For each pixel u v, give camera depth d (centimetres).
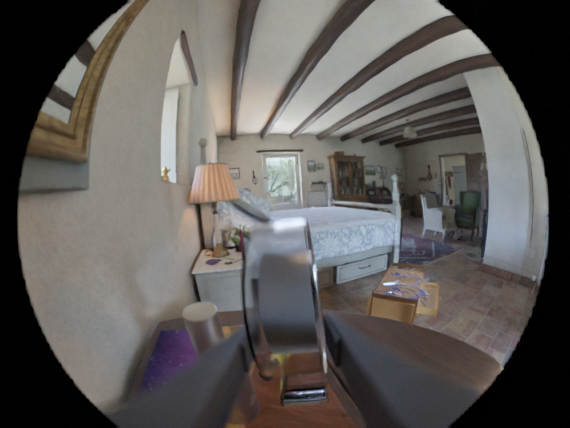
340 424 17.1
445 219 317.3
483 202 336.3
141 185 55.7
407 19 81.0
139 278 47.4
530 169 64.2
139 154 53.0
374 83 235.3
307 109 358.3
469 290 132.3
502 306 79.2
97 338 20.0
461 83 153.7
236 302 116.2
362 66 193.5
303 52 173.1
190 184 144.8
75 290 18.5
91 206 27.8
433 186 540.7
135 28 23.9
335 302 176.3
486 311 89.8
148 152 60.9
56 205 16.0
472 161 357.7
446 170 743.6
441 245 281.6
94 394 8.0
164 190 80.7
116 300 32.3
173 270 81.8
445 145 457.4
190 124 139.8
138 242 50.8
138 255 49.5
